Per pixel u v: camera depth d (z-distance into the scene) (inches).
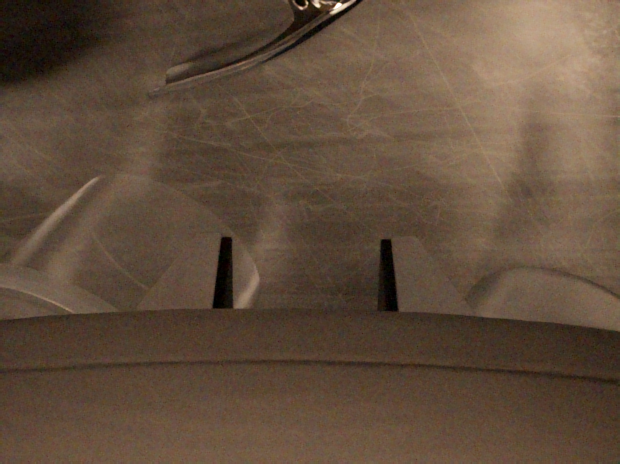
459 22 16.55
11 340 3.71
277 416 3.41
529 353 3.65
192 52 19.28
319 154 19.64
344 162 19.51
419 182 19.07
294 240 21.49
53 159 22.99
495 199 18.60
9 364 3.60
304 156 19.83
